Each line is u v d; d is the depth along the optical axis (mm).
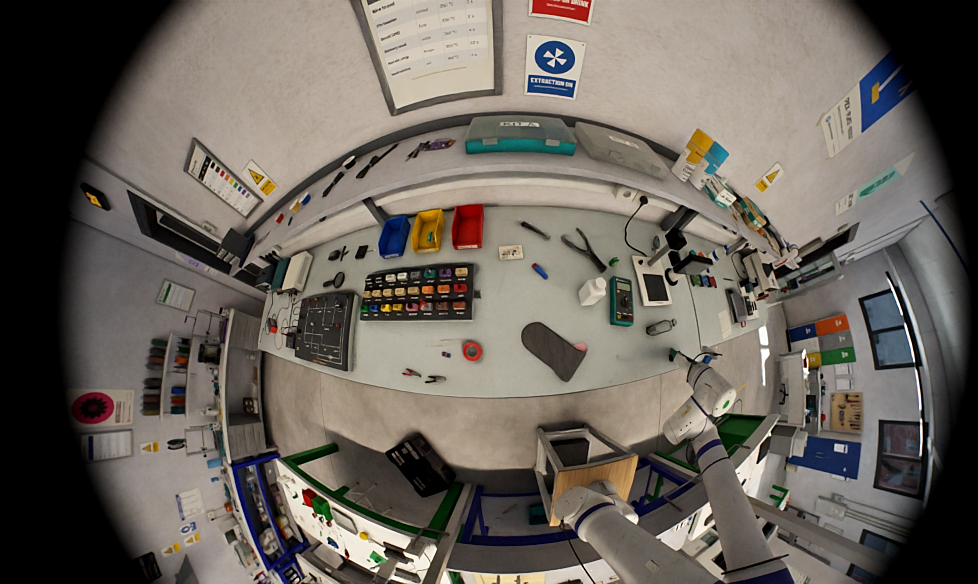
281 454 829
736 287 751
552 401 1412
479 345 643
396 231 773
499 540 526
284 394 1183
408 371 609
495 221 785
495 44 153
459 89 282
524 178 629
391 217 785
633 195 605
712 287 735
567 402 1408
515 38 141
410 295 650
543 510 935
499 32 120
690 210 640
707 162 271
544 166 332
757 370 1344
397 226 768
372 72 142
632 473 587
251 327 946
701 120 214
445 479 1023
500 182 646
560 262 733
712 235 798
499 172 598
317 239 741
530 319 670
